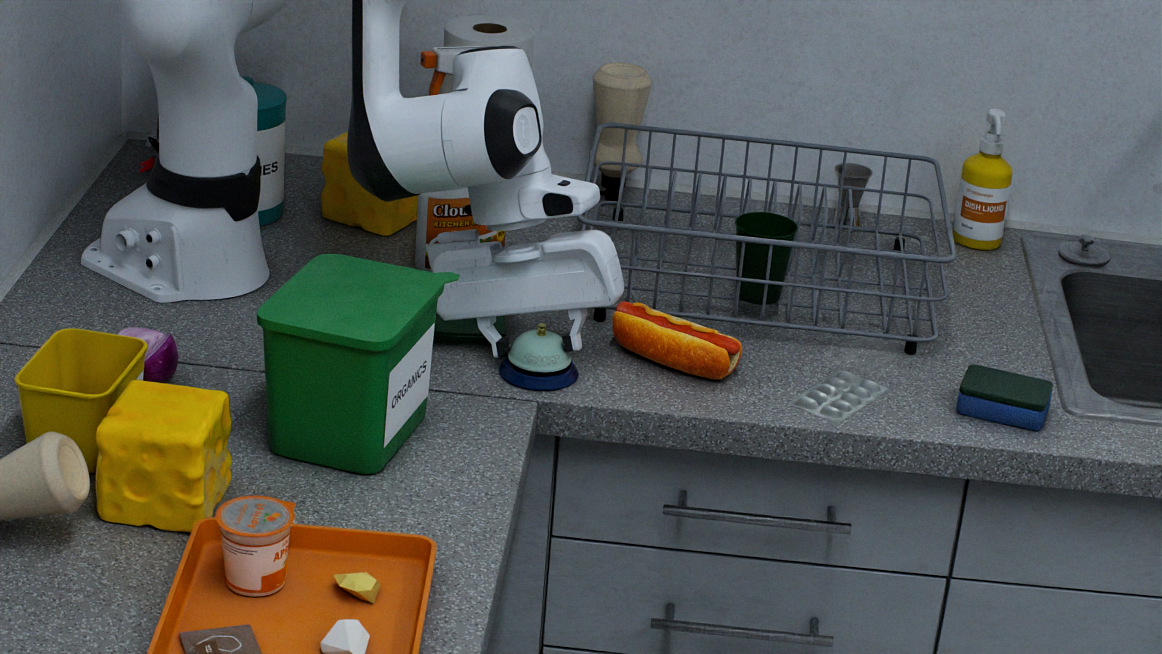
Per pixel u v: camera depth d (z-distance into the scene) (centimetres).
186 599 181.2
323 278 207.1
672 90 270.1
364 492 200.6
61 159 252.4
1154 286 262.4
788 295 242.6
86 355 207.2
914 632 233.5
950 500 225.9
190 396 193.8
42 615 177.5
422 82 272.3
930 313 241.7
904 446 219.0
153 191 233.7
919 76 266.5
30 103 237.5
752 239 230.7
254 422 211.1
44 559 185.3
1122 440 221.9
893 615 232.7
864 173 267.4
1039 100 266.4
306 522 194.9
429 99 209.2
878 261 253.6
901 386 229.4
